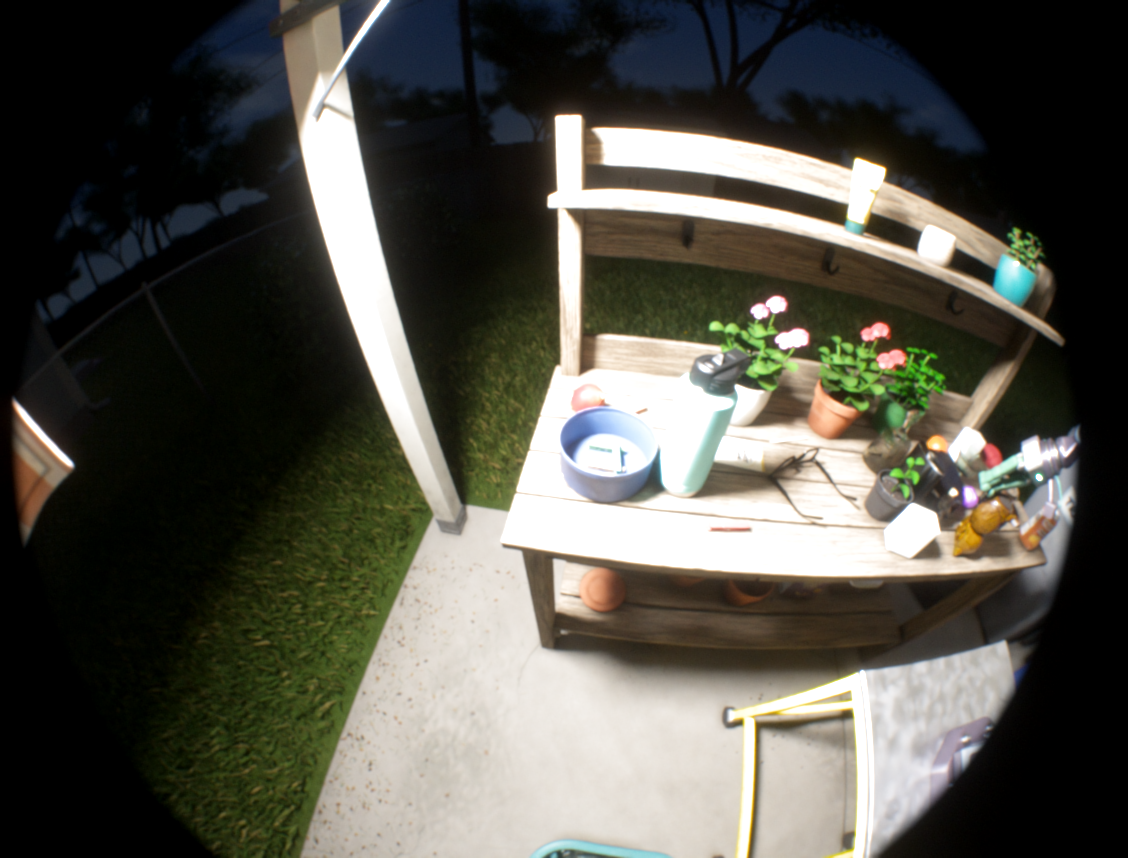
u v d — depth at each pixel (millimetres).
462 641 1168
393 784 784
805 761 736
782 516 542
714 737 868
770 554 494
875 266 534
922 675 371
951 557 418
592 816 726
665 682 1028
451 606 1268
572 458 657
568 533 550
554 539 543
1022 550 366
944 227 407
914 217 429
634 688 1024
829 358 624
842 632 848
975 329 508
